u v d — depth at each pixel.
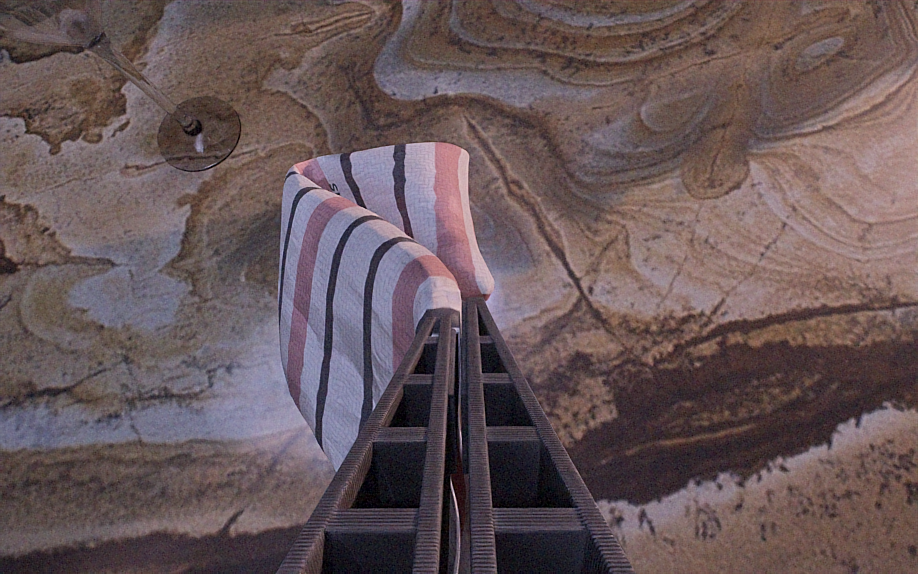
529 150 0.279
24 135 0.295
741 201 0.266
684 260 0.258
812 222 0.261
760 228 0.261
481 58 0.297
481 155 0.280
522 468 0.054
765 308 0.250
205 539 0.231
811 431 0.233
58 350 0.259
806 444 0.232
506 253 0.263
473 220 0.269
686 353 0.245
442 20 0.306
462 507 0.152
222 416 0.246
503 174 0.276
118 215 0.278
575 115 0.284
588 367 0.245
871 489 0.226
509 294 0.257
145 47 0.309
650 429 0.236
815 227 0.260
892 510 0.223
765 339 0.246
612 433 0.237
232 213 0.276
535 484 0.055
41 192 0.284
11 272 0.272
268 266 0.267
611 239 0.263
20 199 0.284
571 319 0.252
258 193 0.279
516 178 0.275
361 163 0.238
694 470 0.231
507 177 0.275
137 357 0.256
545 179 0.274
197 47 0.308
